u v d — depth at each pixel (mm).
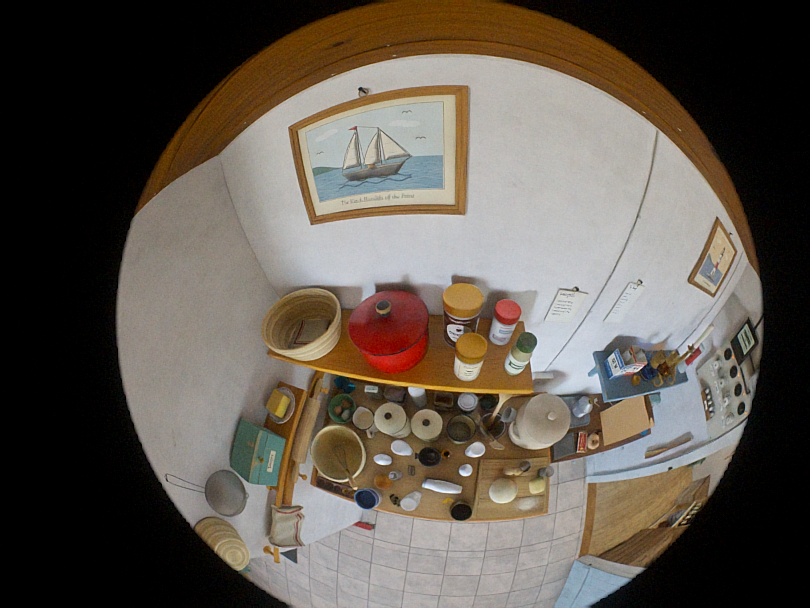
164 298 117
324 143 208
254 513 218
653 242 251
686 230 180
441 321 506
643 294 362
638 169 159
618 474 769
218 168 164
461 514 544
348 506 842
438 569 705
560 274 380
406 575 641
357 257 408
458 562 756
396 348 352
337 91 137
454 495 611
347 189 279
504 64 101
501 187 271
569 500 1019
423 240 366
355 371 419
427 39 57
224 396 292
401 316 386
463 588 527
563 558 580
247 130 134
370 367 427
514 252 361
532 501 542
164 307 118
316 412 638
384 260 410
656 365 421
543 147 203
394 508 566
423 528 1003
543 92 126
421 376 414
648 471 504
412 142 219
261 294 453
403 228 349
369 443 755
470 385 399
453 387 398
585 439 729
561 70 75
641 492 757
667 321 410
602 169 195
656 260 278
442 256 389
